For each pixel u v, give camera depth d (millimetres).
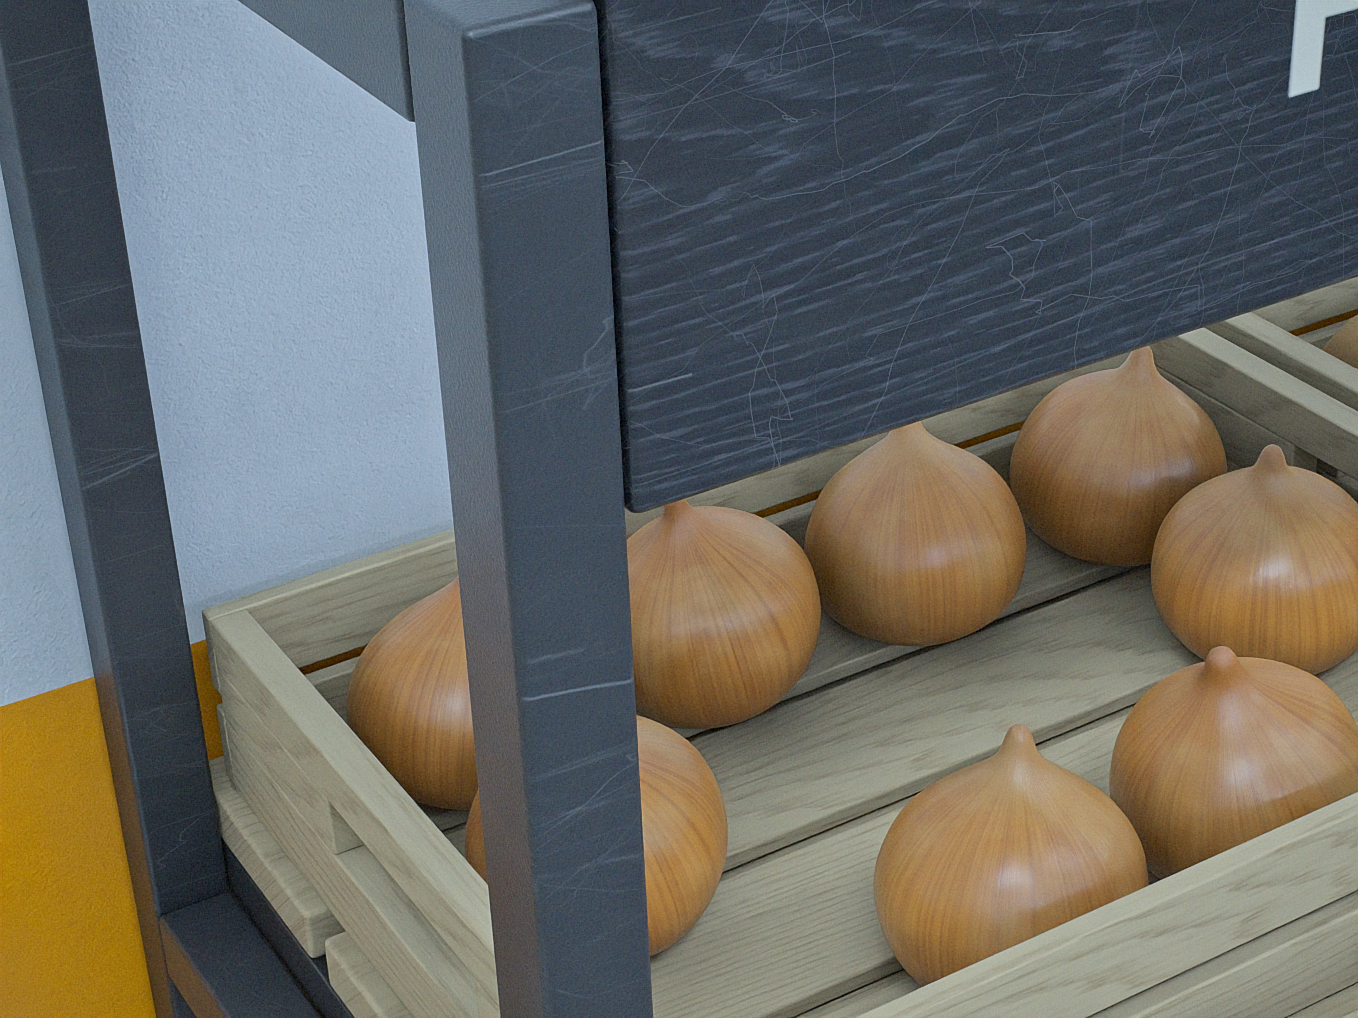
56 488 771
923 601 829
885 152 473
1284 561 803
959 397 508
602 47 434
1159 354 937
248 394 792
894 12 460
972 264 495
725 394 477
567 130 435
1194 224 522
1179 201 517
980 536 830
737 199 460
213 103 745
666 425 473
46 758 809
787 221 468
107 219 708
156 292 761
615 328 461
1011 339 509
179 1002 836
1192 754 713
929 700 832
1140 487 862
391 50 446
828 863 761
